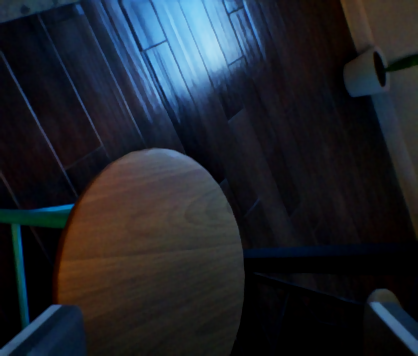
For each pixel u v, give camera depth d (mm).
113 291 435
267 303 1339
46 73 883
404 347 73
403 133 2381
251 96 1458
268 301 1344
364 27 2249
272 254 759
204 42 1307
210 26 1343
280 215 1477
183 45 1229
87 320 406
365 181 2122
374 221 2128
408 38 2140
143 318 459
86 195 430
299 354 1429
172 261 505
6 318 748
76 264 406
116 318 432
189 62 1237
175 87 1175
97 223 431
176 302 499
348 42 2252
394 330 78
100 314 418
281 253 745
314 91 1842
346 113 2075
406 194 2525
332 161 1867
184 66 1218
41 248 816
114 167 460
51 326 86
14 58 836
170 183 519
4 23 832
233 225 596
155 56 1135
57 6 924
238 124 1374
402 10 2100
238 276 587
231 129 1341
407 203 2539
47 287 813
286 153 1576
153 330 466
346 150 2003
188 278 520
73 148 903
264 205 1413
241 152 1362
